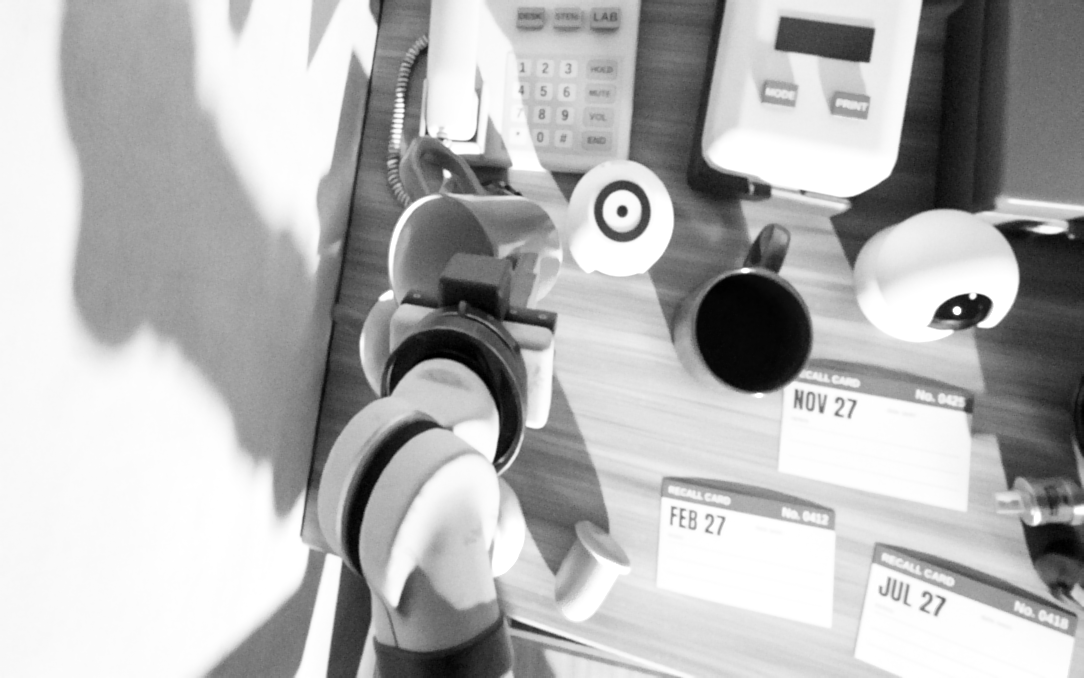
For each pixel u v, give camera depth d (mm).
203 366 519
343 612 1064
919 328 576
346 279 810
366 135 821
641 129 733
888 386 645
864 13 573
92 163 368
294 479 756
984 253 544
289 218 645
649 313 713
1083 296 612
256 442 638
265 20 543
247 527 644
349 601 1094
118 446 425
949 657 612
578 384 726
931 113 659
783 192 651
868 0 574
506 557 718
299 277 690
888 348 650
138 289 424
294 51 606
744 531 667
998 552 612
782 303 633
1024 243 628
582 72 724
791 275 679
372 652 1345
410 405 330
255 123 550
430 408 344
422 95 806
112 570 437
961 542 620
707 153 638
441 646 292
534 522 724
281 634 783
